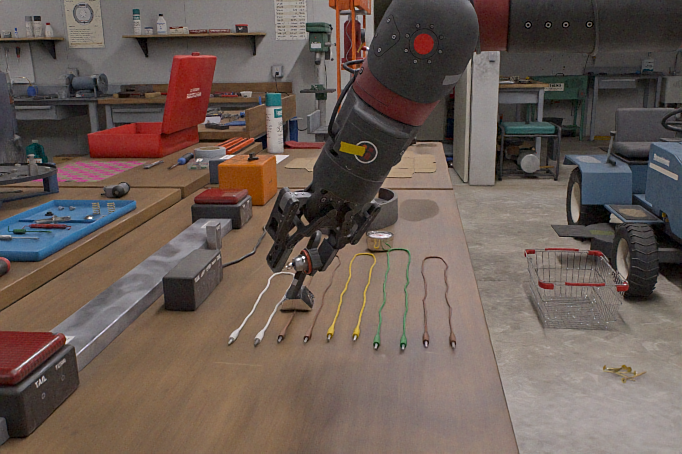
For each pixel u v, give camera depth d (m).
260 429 0.685
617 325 3.035
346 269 1.191
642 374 2.573
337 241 0.764
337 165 0.672
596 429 2.205
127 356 0.859
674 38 0.691
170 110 2.503
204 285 1.046
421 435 0.669
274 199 1.785
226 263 1.219
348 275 1.159
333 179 0.678
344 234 0.751
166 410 0.726
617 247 3.469
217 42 6.179
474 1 0.721
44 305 1.043
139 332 0.934
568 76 9.065
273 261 0.730
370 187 0.684
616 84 9.000
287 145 2.836
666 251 3.315
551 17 0.701
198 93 2.763
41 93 6.478
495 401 0.732
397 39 0.604
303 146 2.761
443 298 1.042
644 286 3.227
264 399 0.745
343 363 0.829
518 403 2.377
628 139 4.400
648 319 3.096
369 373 0.801
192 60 2.580
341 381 0.783
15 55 6.417
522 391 2.461
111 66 6.356
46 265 1.256
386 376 0.793
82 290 1.108
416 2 0.597
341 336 0.908
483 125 6.091
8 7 6.325
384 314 0.982
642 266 3.185
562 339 2.898
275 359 0.843
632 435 2.167
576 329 2.999
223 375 0.803
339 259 1.239
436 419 0.698
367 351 0.861
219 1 6.081
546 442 2.137
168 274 1.007
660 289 3.479
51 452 0.652
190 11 6.135
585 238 4.068
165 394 0.760
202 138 3.099
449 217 1.554
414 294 1.061
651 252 3.181
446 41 0.597
